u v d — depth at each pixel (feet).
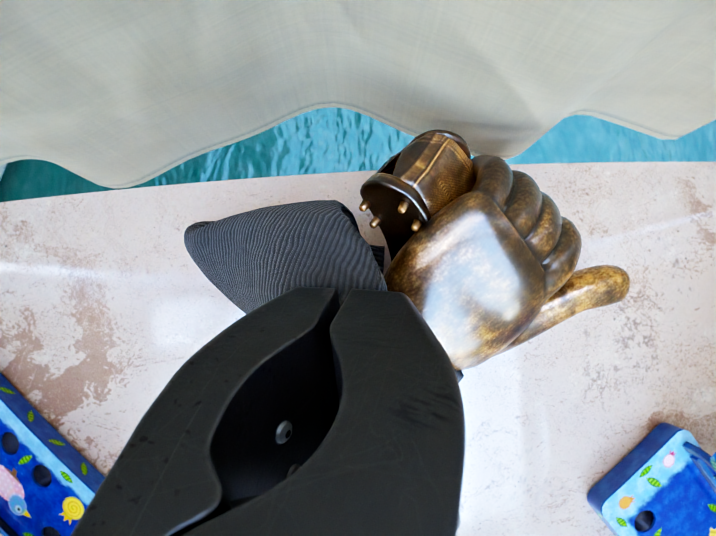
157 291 0.821
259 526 0.263
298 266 0.569
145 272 0.823
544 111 0.601
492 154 0.799
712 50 0.551
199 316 0.817
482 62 0.537
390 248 0.685
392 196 0.595
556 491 0.791
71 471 0.737
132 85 0.538
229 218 0.707
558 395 0.802
